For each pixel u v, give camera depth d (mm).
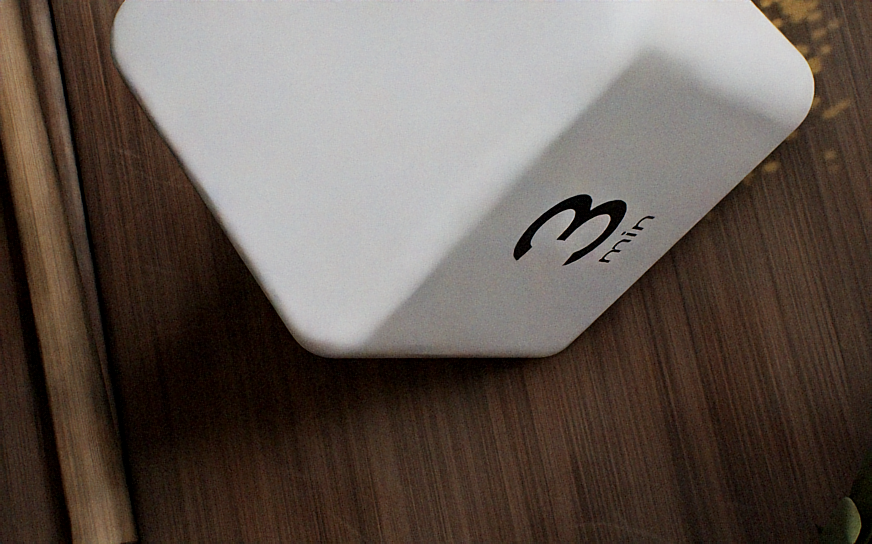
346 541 266
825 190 220
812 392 220
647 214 210
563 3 170
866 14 218
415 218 180
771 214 224
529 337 222
